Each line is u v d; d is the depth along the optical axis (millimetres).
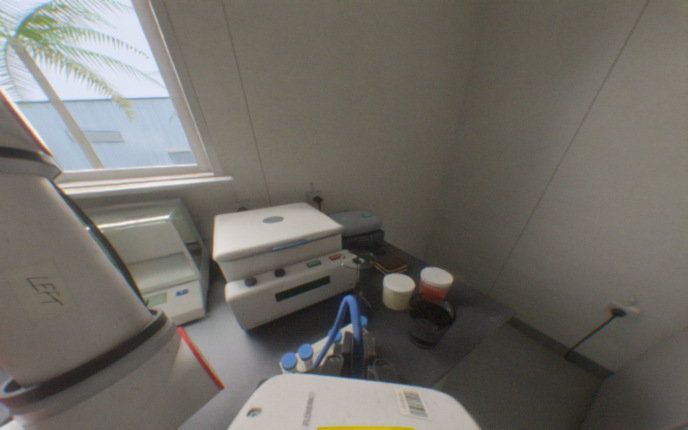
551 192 902
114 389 177
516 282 1136
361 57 737
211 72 559
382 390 94
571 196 853
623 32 645
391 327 438
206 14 508
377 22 711
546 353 1070
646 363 724
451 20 848
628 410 611
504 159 1012
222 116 614
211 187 685
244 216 593
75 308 179
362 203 1066
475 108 1052
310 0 595
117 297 208
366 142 910
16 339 159
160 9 468
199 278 526
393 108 900
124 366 185
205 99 578
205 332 436
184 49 515
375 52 753
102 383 174
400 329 433
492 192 1103
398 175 1106
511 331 1198
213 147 635
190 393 211
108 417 173
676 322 724
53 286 173
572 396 888
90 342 181
